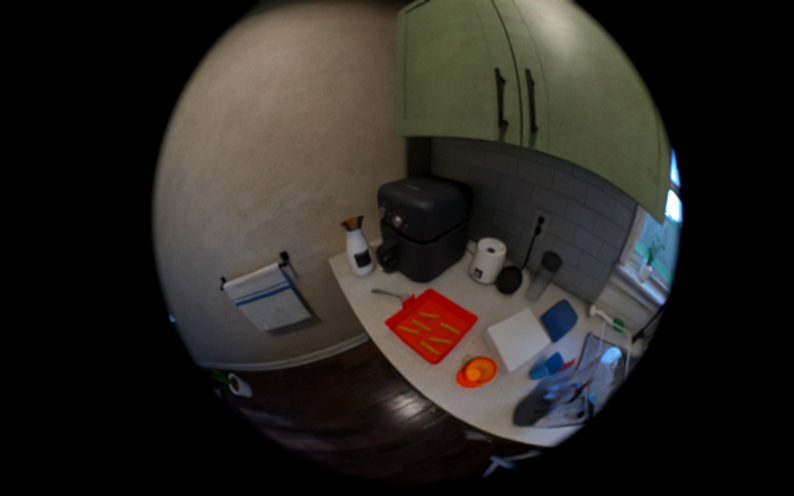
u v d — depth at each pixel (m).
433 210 0.449
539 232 0.491
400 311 0.423
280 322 0.491
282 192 0.470
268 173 0.404
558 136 0.176
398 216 0.487
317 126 0.473
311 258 0.634
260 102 0.251
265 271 0.417
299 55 0.244
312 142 0.487
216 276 0.228
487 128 0.289
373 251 0.745
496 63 0.193
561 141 0.174
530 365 0.220
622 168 0.066
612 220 0.218
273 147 0.383
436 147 0.824
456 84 0.301
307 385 0.487
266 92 0.247
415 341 0.371
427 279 0.560
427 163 0.886
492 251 0.547
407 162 0.803
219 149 0.177
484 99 0.270
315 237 0.623
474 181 0.714
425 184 0.571
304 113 0.413
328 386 0.567
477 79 0.255
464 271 0.625
